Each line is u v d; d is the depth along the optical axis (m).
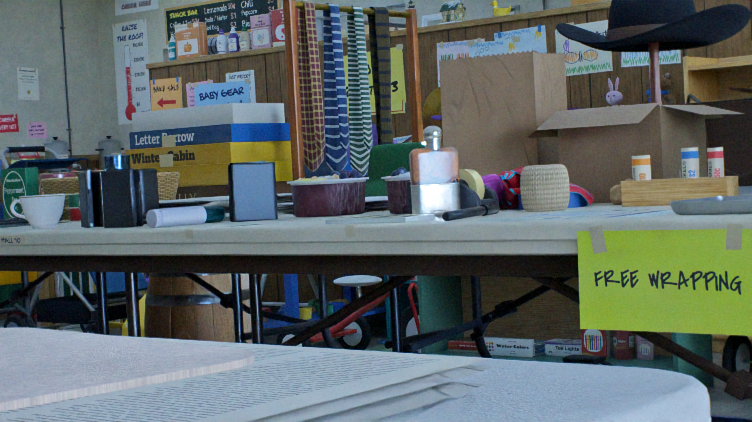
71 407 0.418
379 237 1.899
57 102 11.693
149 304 4.519
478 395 0.468
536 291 3.077
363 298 2.405
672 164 2.228
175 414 0.395
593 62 5.951
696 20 2.487
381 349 5.954
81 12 11.922
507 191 2.192
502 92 2.443
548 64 2.487
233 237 2.082
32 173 3.134
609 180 2.268
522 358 4.820
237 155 3.227
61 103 11.727
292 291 5.868
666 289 1.621
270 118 3.331
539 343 4.916
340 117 3.168
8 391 0.439
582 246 1.691
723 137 2.834
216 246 2.111
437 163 2.064
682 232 1.605
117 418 0.394
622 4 2.600
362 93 3.237
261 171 2.318
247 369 0.478
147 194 2.559
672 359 4.615
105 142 11.599
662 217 1.665
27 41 11.459
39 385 0.448
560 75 2.507
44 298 7.106
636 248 1.644
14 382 0.458
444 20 6.486
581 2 8.952
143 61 11.699
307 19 3.094
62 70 11.743
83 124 11.912
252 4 10.829
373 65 3.323
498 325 5.154
